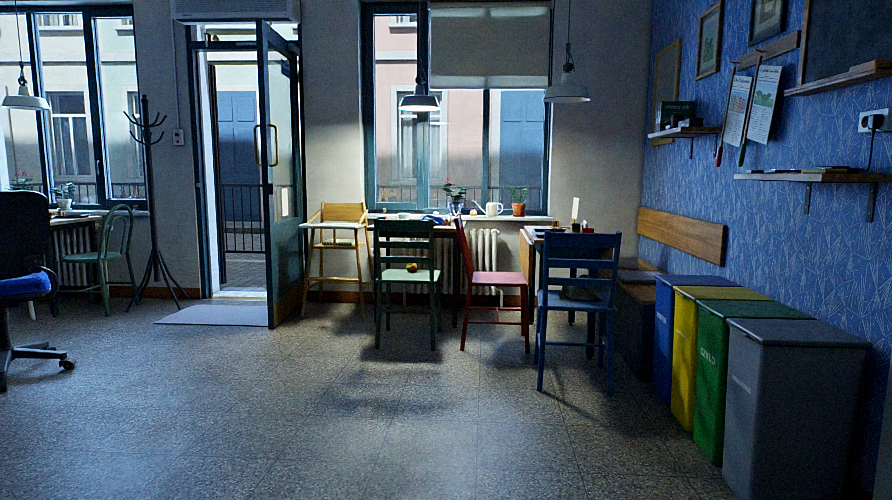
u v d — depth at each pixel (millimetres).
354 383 2943
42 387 2854
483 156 4635
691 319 2353
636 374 3069
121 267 4844
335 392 2821
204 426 2434
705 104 3176
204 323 4056
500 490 1962
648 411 2625
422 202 4705
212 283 5045
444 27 4492
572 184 4477
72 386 2870
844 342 1719
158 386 2880
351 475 2050
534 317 4322
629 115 4369
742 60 2687
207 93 4895
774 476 1810
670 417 2563
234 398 2736
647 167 4297
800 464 1797
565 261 2738
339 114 4522
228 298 4860
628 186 4450
